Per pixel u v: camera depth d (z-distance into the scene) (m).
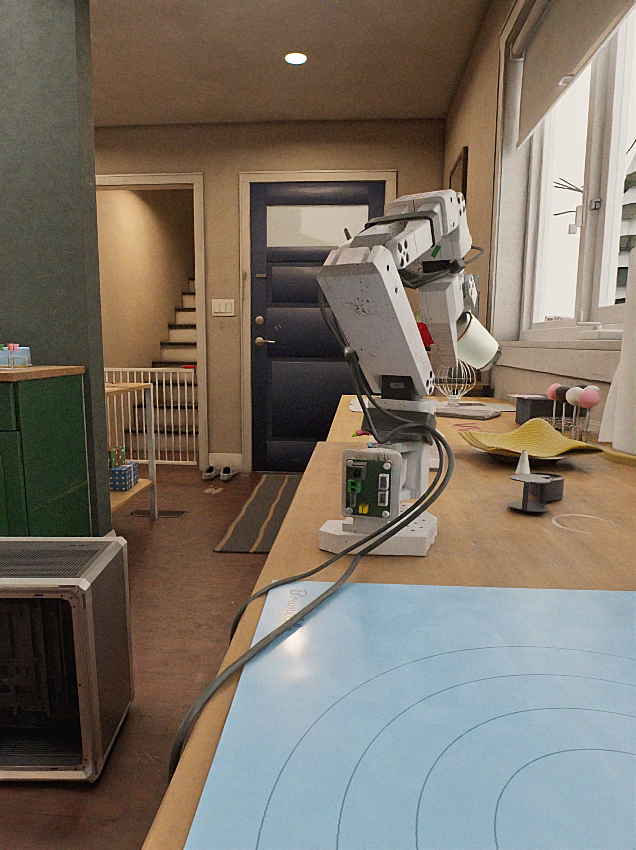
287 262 3.872
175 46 2.760
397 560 0.412
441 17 2.488
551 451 0.720
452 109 3.349
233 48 2.779
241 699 0.246
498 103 2.137
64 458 2.069
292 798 0.192
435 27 2.570
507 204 2.145
